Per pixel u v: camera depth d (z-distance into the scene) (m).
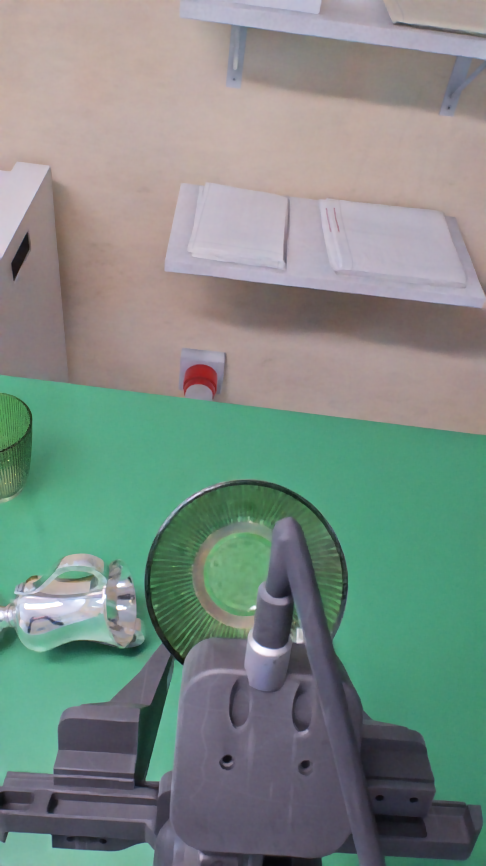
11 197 1.028
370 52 1.048
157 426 0.808
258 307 1.393
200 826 0.171
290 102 1.105
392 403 1.568
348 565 0.699
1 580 0.643
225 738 0.170
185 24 1.031
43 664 0.591
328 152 1.161
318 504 0.751
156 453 0.777
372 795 0.237
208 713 0.170
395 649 0.639
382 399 1.560
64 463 0.752
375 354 1.468
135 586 0.655
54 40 1.054
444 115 1.107
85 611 0.538
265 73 1.076
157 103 1.115
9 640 0.603
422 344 1.444
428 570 0.706
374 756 0.244
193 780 0.170
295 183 1.202
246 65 1.068
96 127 1.146
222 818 0.171
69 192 1.231
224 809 0.171
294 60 1.061
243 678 0.170
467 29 0.852
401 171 1.179
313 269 1.054
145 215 1.257
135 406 0.827
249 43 1.046
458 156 1.157
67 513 0.706
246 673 0.170
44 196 1.098
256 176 1.196
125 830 0.237
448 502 0.775
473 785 0.560
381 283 1.048
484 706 0.609
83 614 0.539
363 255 1.078
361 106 1.105
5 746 0.542
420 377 1.509
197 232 1.074
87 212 1.258
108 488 0.734
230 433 0.813
